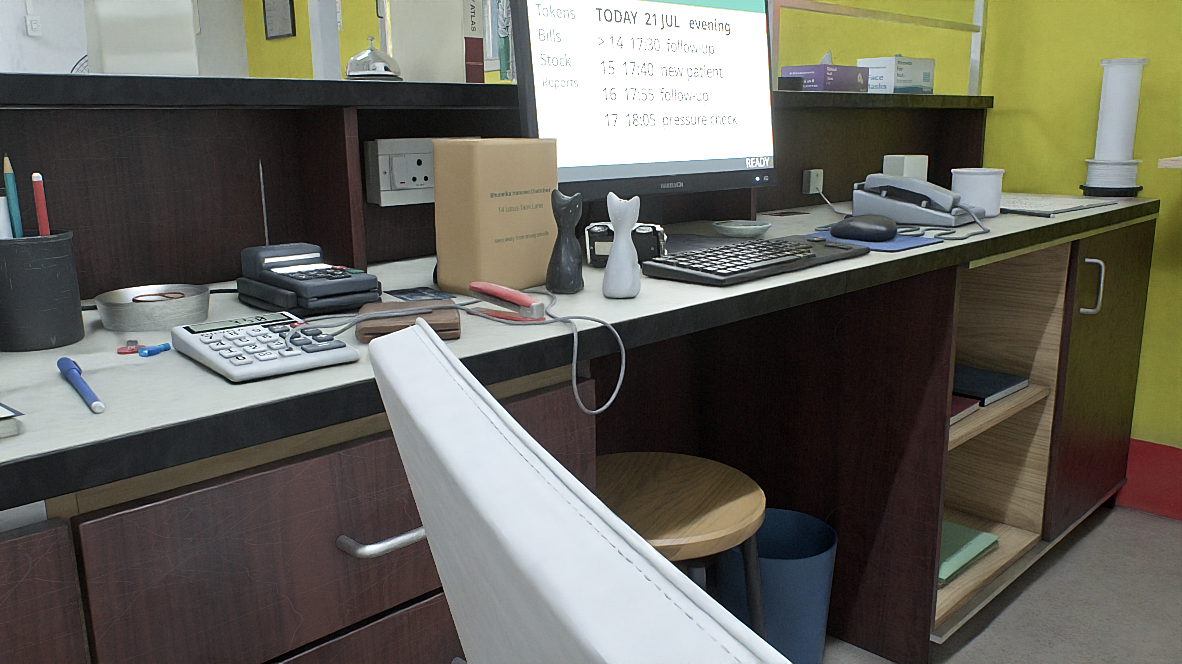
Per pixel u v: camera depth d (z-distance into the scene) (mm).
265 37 4992
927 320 1520
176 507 622
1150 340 2224
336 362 745
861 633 1711
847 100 1880
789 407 1741
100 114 1038
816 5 1819
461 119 1382
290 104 1054
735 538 1131
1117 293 2026
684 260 1150
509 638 250
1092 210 1905
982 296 1956
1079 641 1733
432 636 796
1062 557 2063
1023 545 1904
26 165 994
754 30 1447
